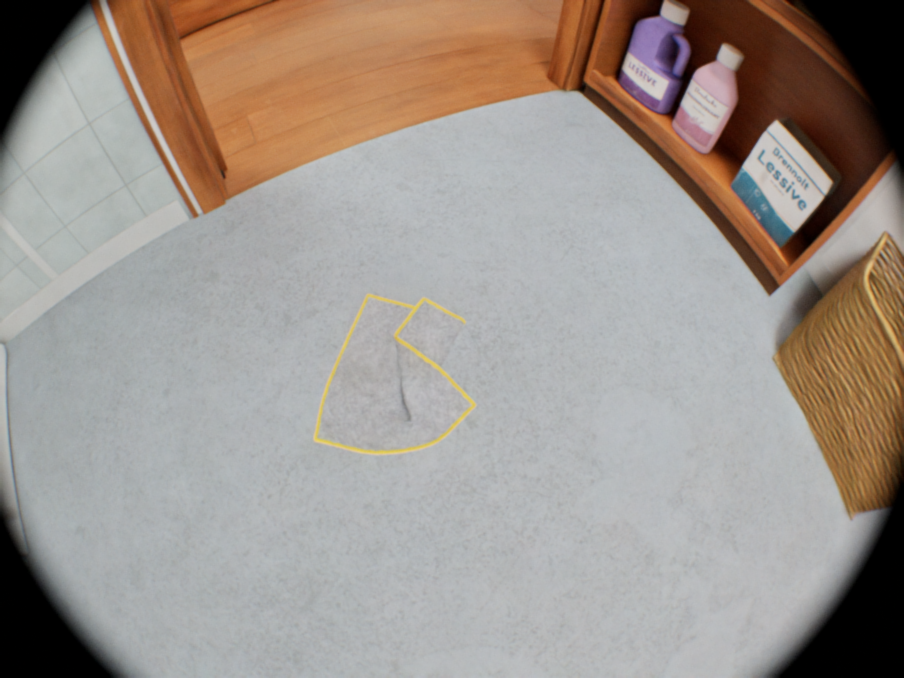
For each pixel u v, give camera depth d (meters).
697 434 0.561
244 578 0.452
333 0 1.190
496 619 0.448
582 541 0.496
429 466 0.538
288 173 0.758
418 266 0.670
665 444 0.555
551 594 0.463
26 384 0.535
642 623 0.437
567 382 0.594
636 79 0.786
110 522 0.457
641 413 0.576
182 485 0.500
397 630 0.438
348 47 0.995
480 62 0.963
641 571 0.473
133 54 0.382
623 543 0.493
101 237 0.596
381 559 0.481
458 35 1.038
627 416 0.573
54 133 0.385
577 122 0.862
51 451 0.488
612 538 0.496
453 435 0.557
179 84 0.482
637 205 0.755
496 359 0.606
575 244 0.703
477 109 0.861
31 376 0.543
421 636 0.435
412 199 0.732
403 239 0.692
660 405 0.581
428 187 0.746
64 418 0.519
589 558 0.485
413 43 1.005
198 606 0.423
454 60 0.963
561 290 0.661
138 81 0.422
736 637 0.407
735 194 0.710
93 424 0.522
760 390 0.594
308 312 0.628
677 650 0.411
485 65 0.957
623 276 0.679
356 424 0.555
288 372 0.585
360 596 0.456
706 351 0.623
